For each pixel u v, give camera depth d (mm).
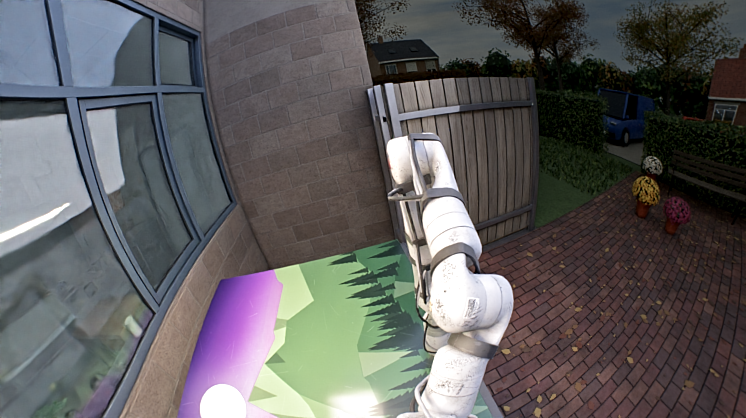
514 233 2603
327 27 1784
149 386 389
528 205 2445
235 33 1585
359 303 1066
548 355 1126
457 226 301
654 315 740
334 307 1063
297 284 1256
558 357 1064
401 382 656
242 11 1496
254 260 2231
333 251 2664
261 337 908
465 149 2040
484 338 236
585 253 1861
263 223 2385
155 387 418
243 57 1719
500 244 2502
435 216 327
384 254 1386
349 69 1994
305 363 774
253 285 1286
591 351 930
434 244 307
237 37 1611
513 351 1303
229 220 1913
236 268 1802
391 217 2640
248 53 1716
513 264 2149
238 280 1346
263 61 1790
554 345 1176
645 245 1407
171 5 793
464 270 241
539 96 6078
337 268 1341
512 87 1887
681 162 1568
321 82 1994
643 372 479
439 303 237
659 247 1231
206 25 1434
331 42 1856
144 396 331
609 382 613
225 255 1679
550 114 5924
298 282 1272
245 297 1186
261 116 1993
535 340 1302
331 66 1951
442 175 385
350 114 2161
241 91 1850
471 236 291
